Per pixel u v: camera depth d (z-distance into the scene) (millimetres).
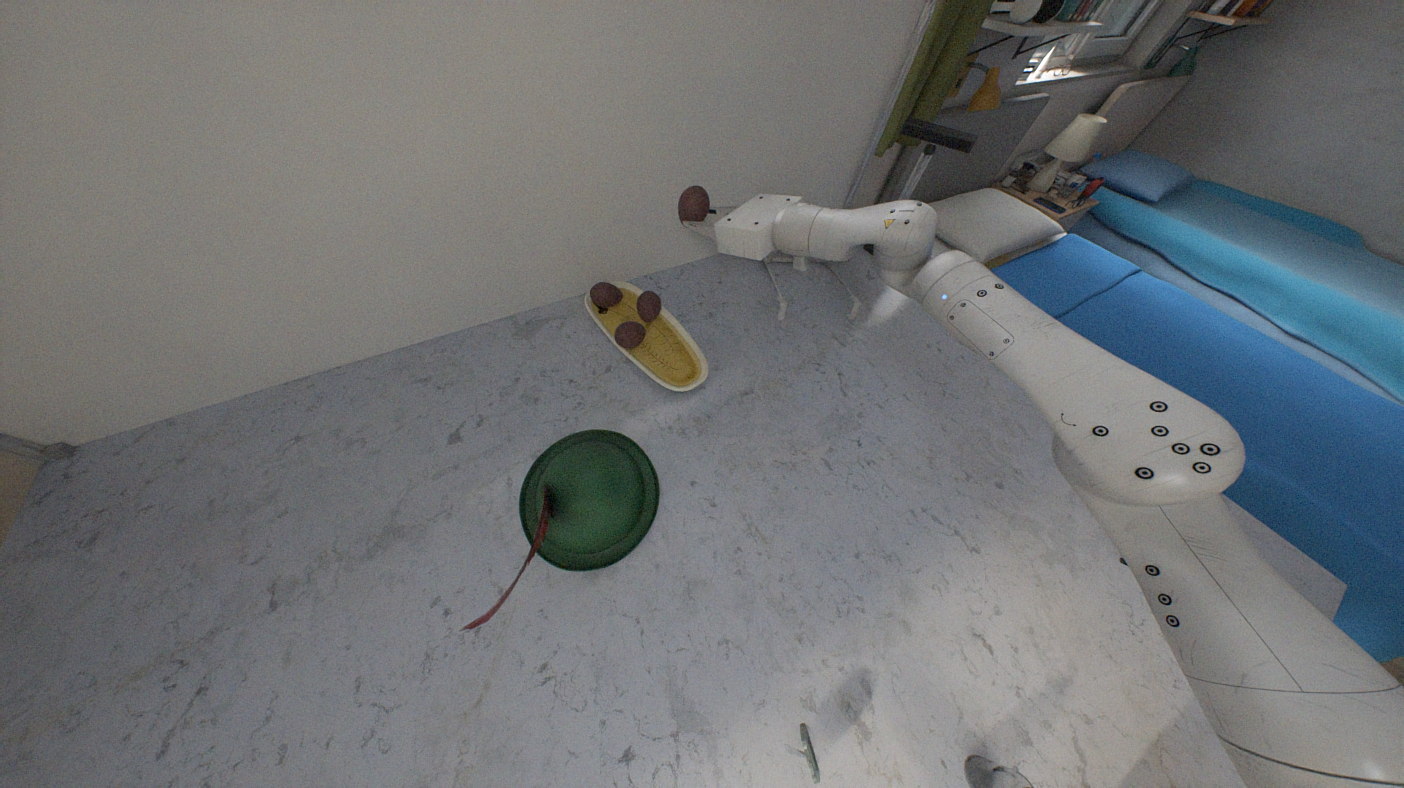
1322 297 1564
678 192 822
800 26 688
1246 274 1705
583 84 585
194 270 511
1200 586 259
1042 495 658
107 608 468
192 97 406
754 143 827
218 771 392
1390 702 194
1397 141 1697
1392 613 838
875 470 666
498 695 448
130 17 353
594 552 546
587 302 845
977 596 552
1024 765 442
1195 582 262
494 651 473
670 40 601
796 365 804
